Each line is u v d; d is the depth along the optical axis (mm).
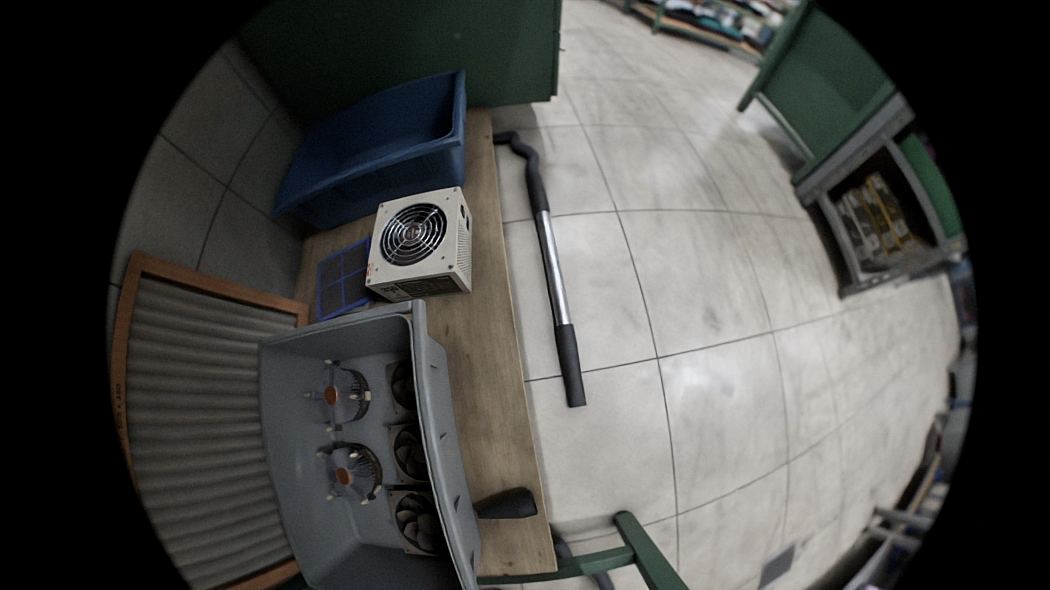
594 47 870
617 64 822
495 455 358
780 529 455
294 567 198
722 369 552
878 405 511
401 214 352
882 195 312
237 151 209
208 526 103
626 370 553
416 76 373
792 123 560
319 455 291
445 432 303
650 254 606
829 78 271
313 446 305
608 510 494
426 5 208
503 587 450
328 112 367
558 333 539
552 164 662
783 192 677
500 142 667
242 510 172
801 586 382
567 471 513
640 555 321
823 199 555
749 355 558
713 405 536
